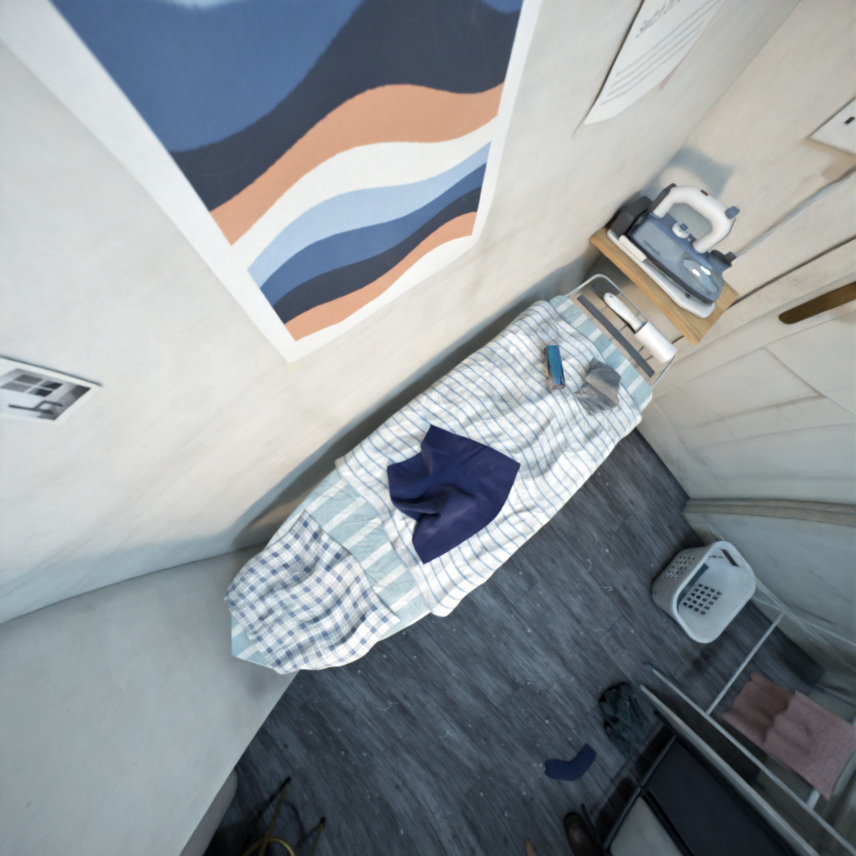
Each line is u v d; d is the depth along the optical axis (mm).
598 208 568
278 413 415
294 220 197
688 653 1240
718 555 1218
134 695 357
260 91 121
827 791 810
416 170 225
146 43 97
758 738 912
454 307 531
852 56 446
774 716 906
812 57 459
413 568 553
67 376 160
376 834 1077
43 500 219
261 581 541
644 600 1305
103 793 303
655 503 1414
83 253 127
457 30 151
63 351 151
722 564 1219
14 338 134
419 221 285
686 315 641
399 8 130
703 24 304
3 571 254
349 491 585
